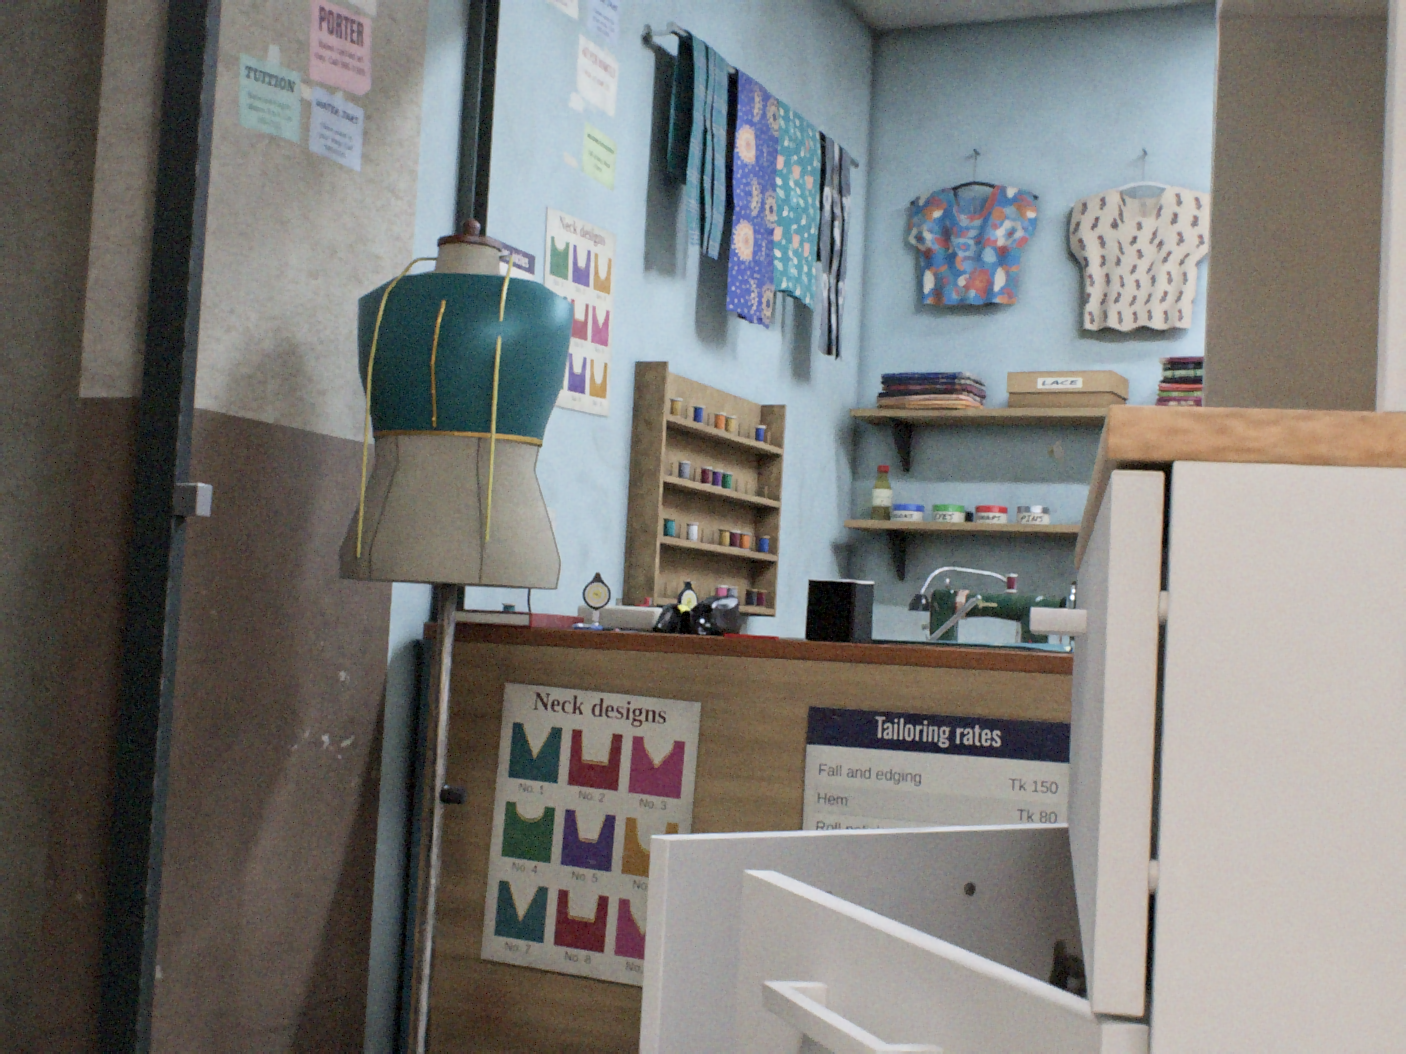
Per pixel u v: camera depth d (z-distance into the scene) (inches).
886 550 210.28
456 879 127.86
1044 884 48.08
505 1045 125.48
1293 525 21.99
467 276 114.55
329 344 121.49
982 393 203.83
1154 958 22.04
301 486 119.14
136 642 103.44
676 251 168.65
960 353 208.61
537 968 124.97
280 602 117.46
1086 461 202.22
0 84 117.14
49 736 111.84
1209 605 22.10
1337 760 21.74
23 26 116.75
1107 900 22.20
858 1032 27.11
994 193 206.39
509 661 127.49
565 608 151.31
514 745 126.69
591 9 152.82
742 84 172.24
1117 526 22.47
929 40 212.73
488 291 113.98
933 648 115.96
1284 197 49.40
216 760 112.18
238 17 112.41
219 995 112.96
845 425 209.64
